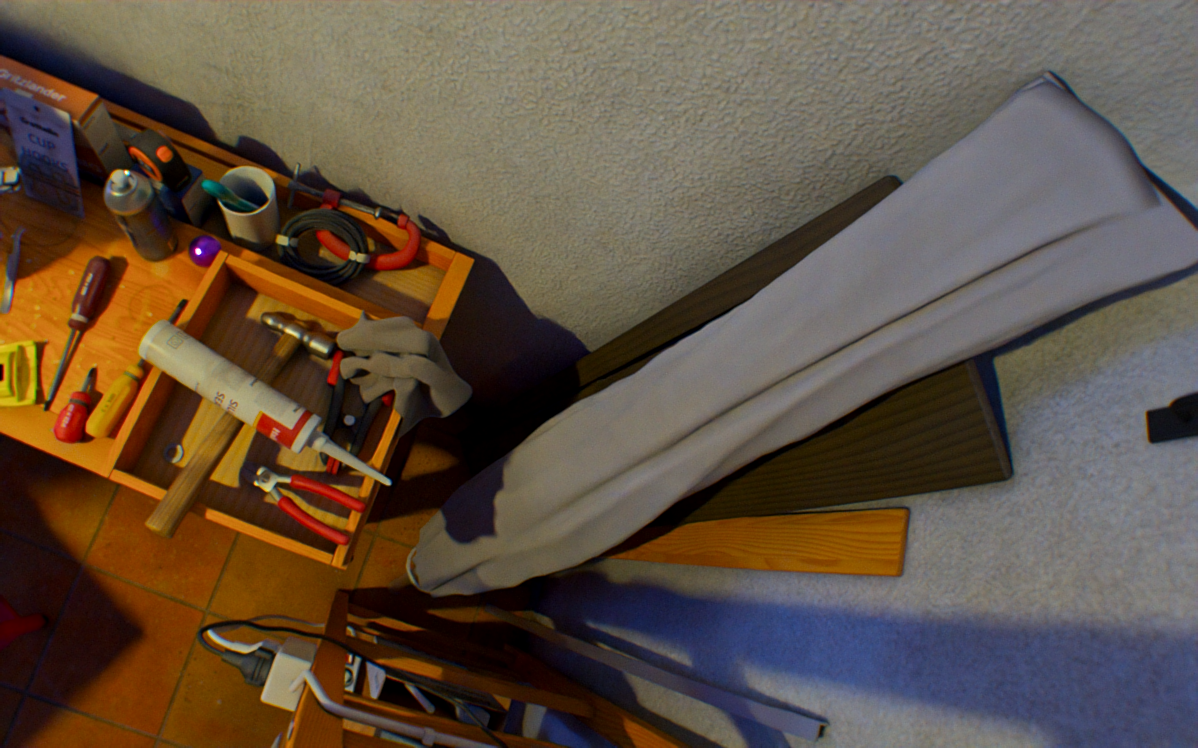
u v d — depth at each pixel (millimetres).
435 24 539
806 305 538
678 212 705
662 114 575
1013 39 387
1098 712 365
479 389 1568
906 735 506
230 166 790
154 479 646
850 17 420
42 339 635
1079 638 403
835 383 548
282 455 712
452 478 1632
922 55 426
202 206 754
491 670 1342
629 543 1115
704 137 586
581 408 846
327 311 738
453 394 763
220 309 724
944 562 555
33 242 653
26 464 1228
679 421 661
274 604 1380
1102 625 390
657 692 923
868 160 547
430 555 1179
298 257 798
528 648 1536
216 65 661
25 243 649
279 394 647
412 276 891
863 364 524
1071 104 383
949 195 442
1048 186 397
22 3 618
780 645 721
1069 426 484
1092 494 440
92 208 692
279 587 1395
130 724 1180
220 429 635
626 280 879
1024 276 422
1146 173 359
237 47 625
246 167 725
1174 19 325
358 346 736
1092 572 415
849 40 438
